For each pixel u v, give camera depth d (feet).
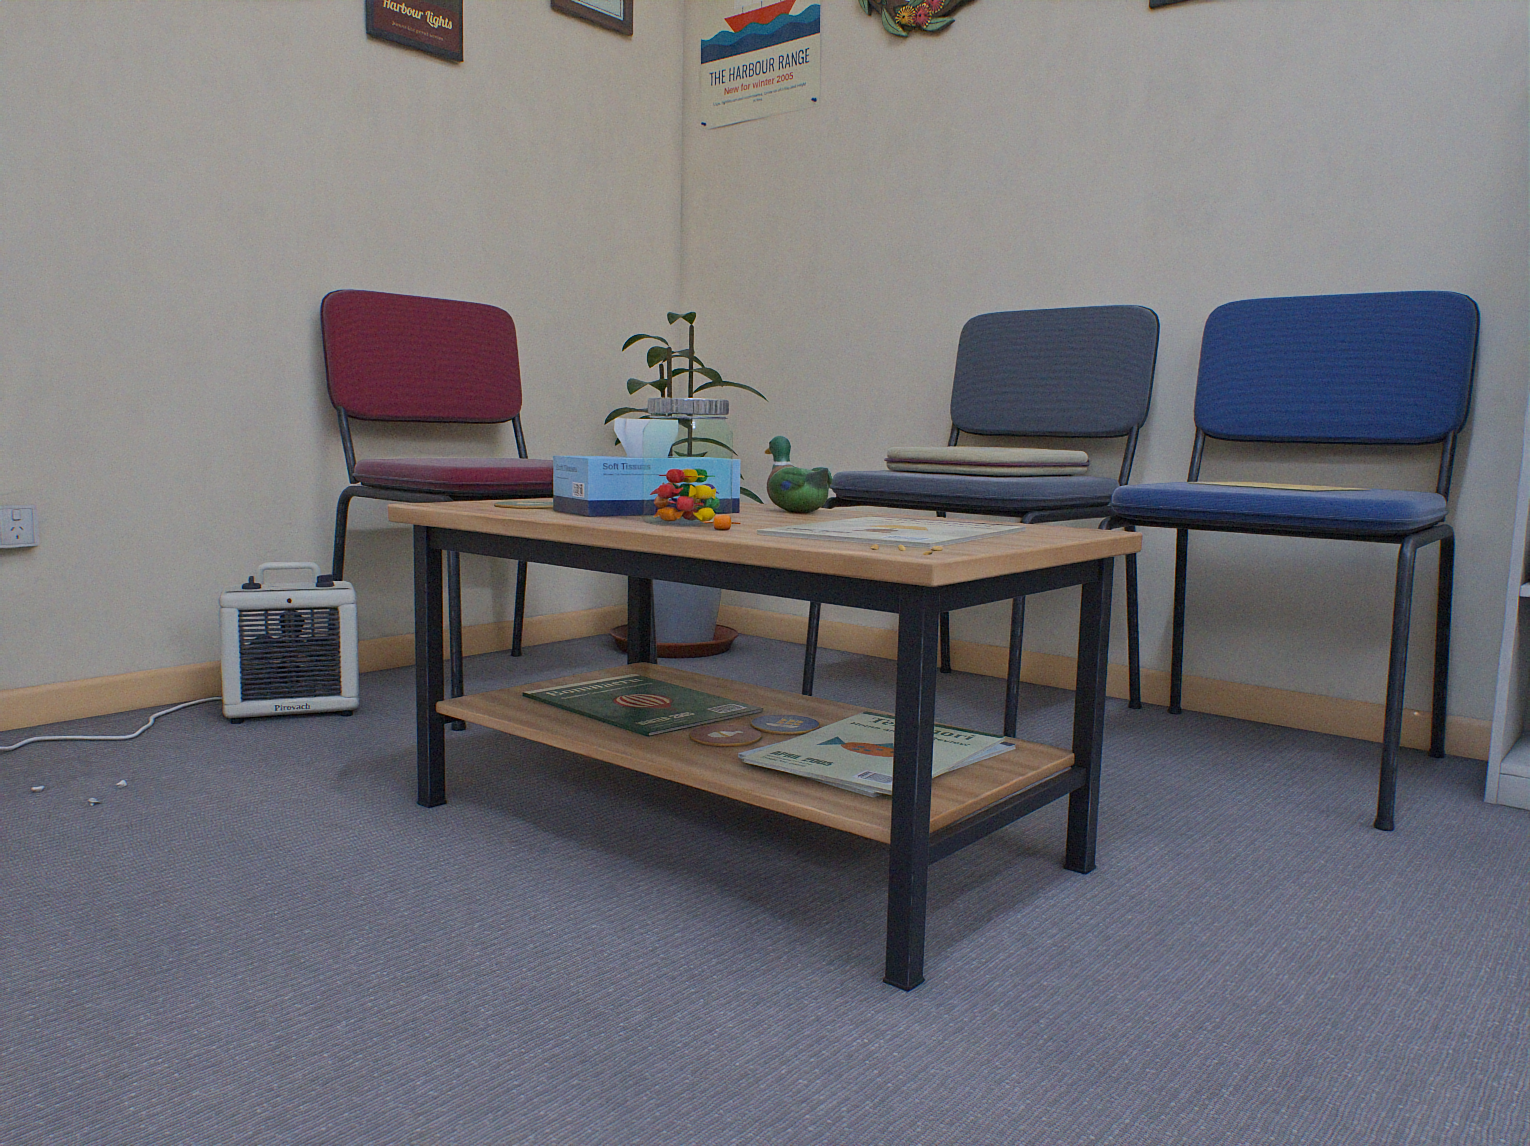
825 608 9.827
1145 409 7.569
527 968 3.901
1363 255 6.989
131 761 6.125
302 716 7.135
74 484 6.852
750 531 4.366
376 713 7.251
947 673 8.871
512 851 4.965
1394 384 6.660
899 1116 3.106
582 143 9.534
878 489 7.166
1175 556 7.878
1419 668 6.989
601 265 9.825
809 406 9.749
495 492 6.990
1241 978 3.951
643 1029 3.524
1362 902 4.630
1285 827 5.510
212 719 7.014
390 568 8.551
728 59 9.967
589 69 9.511
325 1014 3.568
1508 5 6.422
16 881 4.524
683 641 9.307
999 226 8.497
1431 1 6.653
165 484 7.253
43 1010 3.552
